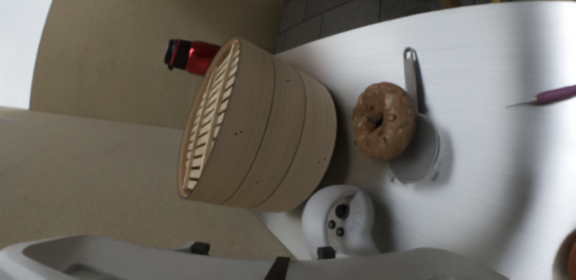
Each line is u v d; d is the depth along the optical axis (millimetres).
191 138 399
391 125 182
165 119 1898
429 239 171
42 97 1234
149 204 431
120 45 1549
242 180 239
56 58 1244
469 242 135
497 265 106
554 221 70
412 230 190
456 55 161
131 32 1572
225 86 286
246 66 223
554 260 60
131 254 75
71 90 1387
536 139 94
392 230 211
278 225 415
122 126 1441
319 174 284
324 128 277
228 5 1966
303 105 260
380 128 207
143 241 299
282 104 240
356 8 1294
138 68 1681
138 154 805
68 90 1371
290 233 377
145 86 1747
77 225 265
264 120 226
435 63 183
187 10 1782
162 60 1778
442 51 175
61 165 459
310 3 1792
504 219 111
